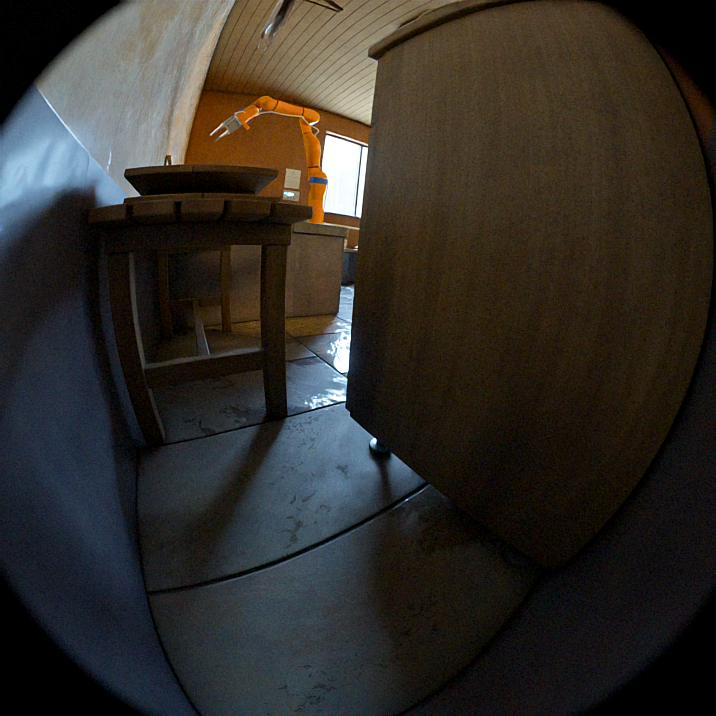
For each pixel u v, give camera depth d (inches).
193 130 70.82
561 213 5.99
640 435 4.67
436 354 11.28
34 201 2.39
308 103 91.51
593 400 6.09
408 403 13.14
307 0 11.56
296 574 9.21
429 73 7.74
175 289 38.64
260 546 10.36
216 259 41.57
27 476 2.11
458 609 7.57
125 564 5.45
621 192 4.12
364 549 11.07
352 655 5.51
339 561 10.25
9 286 2.16
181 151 52.24
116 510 7.31
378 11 28.86
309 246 51.82
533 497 7.86
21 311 2.96
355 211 138.43
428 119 8.85
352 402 17.52
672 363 3.80
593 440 6.06
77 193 5.42
